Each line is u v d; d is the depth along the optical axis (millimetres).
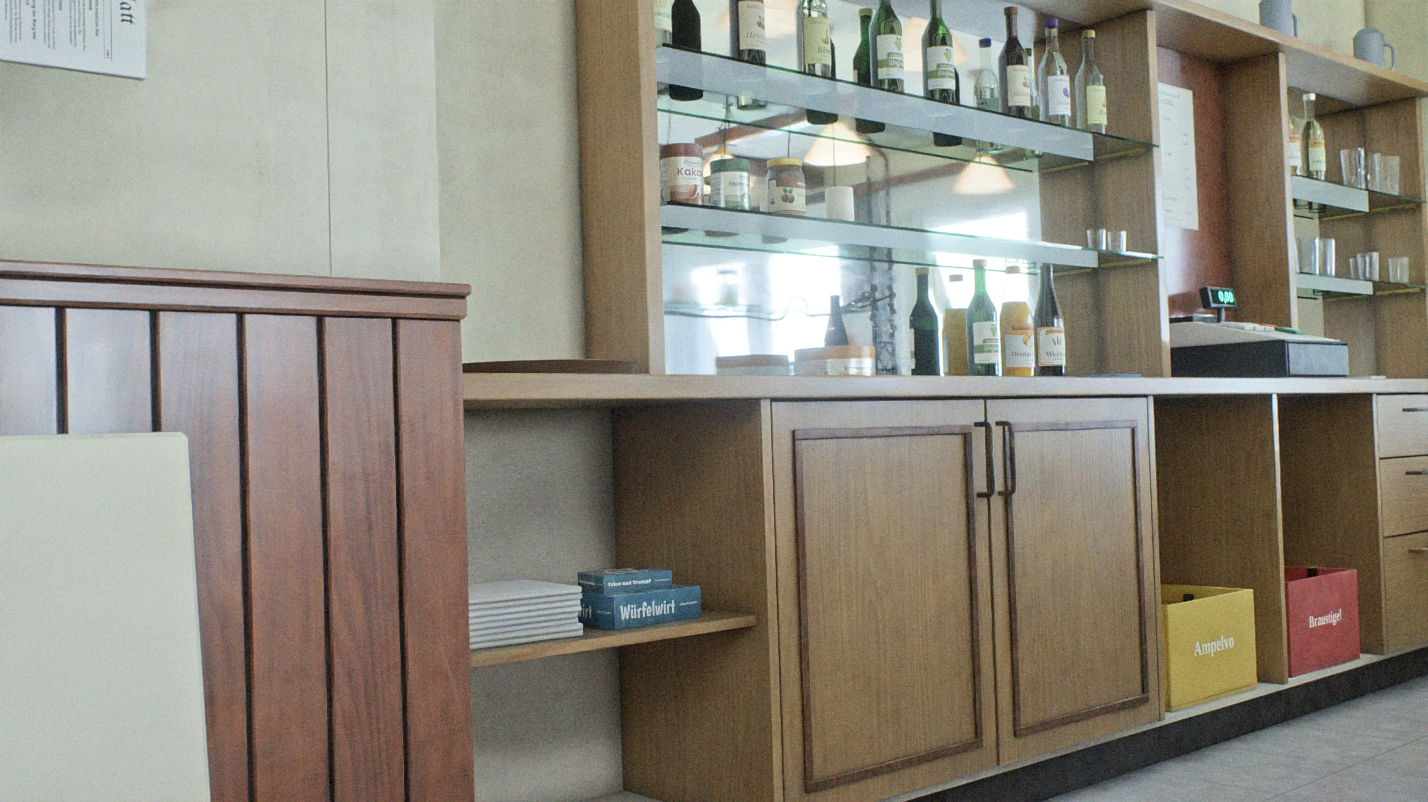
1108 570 3038
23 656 1362
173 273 1506
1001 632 2787
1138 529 3112
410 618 1698
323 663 1622
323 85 1673
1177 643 3265
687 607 2365
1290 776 3077
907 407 2632
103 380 1475
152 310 1529
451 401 1748
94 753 1391
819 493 2470
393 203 1727
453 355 1753
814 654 2445
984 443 2778
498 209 2589
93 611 1411
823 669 2457
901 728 2583
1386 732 3468
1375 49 4677
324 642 1625
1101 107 3619
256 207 1612
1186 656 3288
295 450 1612
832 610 2478
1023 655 2830
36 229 1454
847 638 2500
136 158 1524
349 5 1699
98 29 1314
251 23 1617
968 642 2719
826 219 3002
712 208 2791
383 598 1676
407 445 1706
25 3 1272
